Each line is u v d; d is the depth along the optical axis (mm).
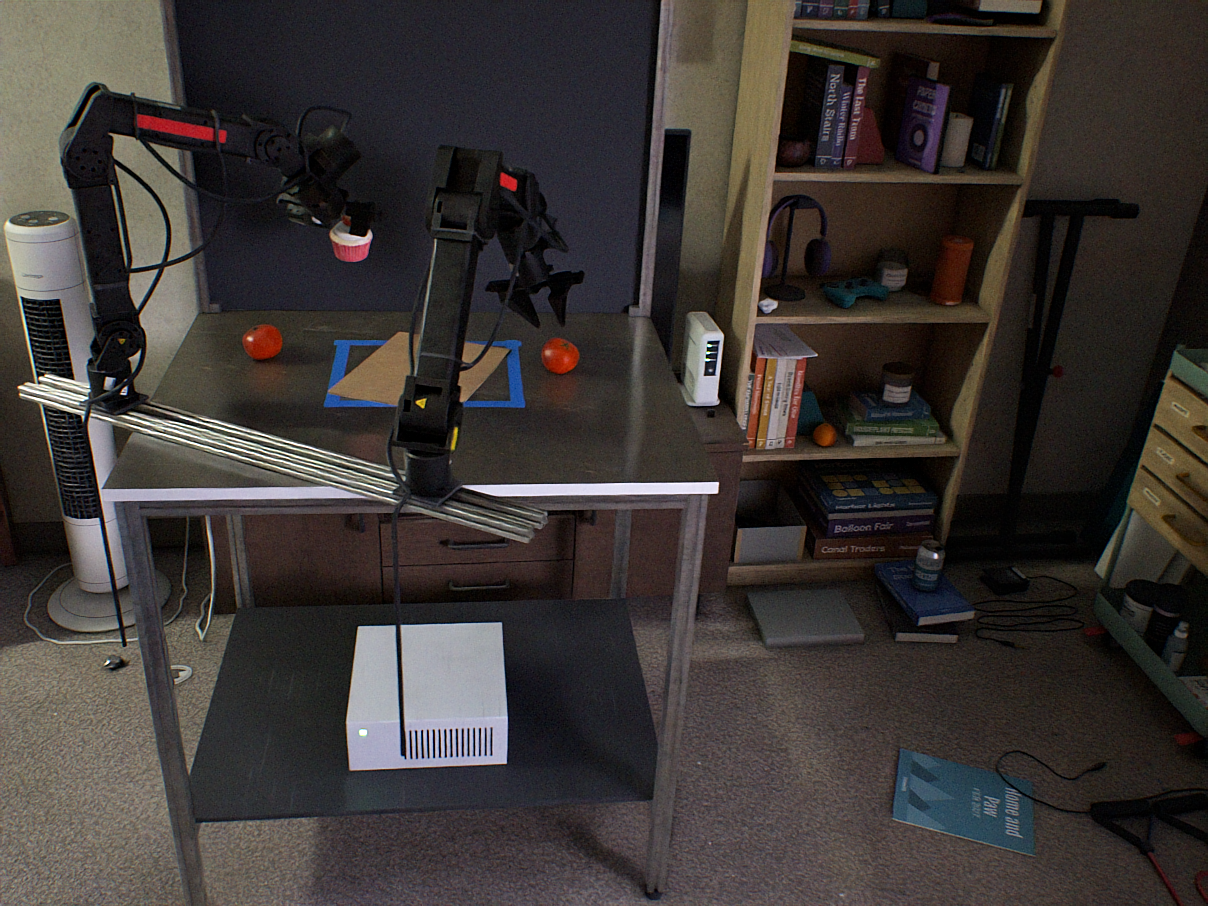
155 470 1558
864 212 2784
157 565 2876
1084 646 2789
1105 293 3024
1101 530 3171
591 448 1688
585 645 2317
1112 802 2274
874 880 2104
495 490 1580
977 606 2917
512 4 1906
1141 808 2273
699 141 2662
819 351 2950
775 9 2315
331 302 2116
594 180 2066
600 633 2355
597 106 2004
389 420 1733
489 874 2067
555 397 1840
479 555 2569
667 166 2462
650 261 2134
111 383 1644
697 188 2716
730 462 2552
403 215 2054
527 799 1931
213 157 1966
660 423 1776
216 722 2056
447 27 1911
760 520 3023
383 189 2028
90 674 2493
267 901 1988
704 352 2594
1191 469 2382
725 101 2626
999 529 3270
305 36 1891
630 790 1963
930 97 2437
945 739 2460
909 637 2760
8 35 2337
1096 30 2679
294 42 1893
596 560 2624
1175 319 3052
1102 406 3198
